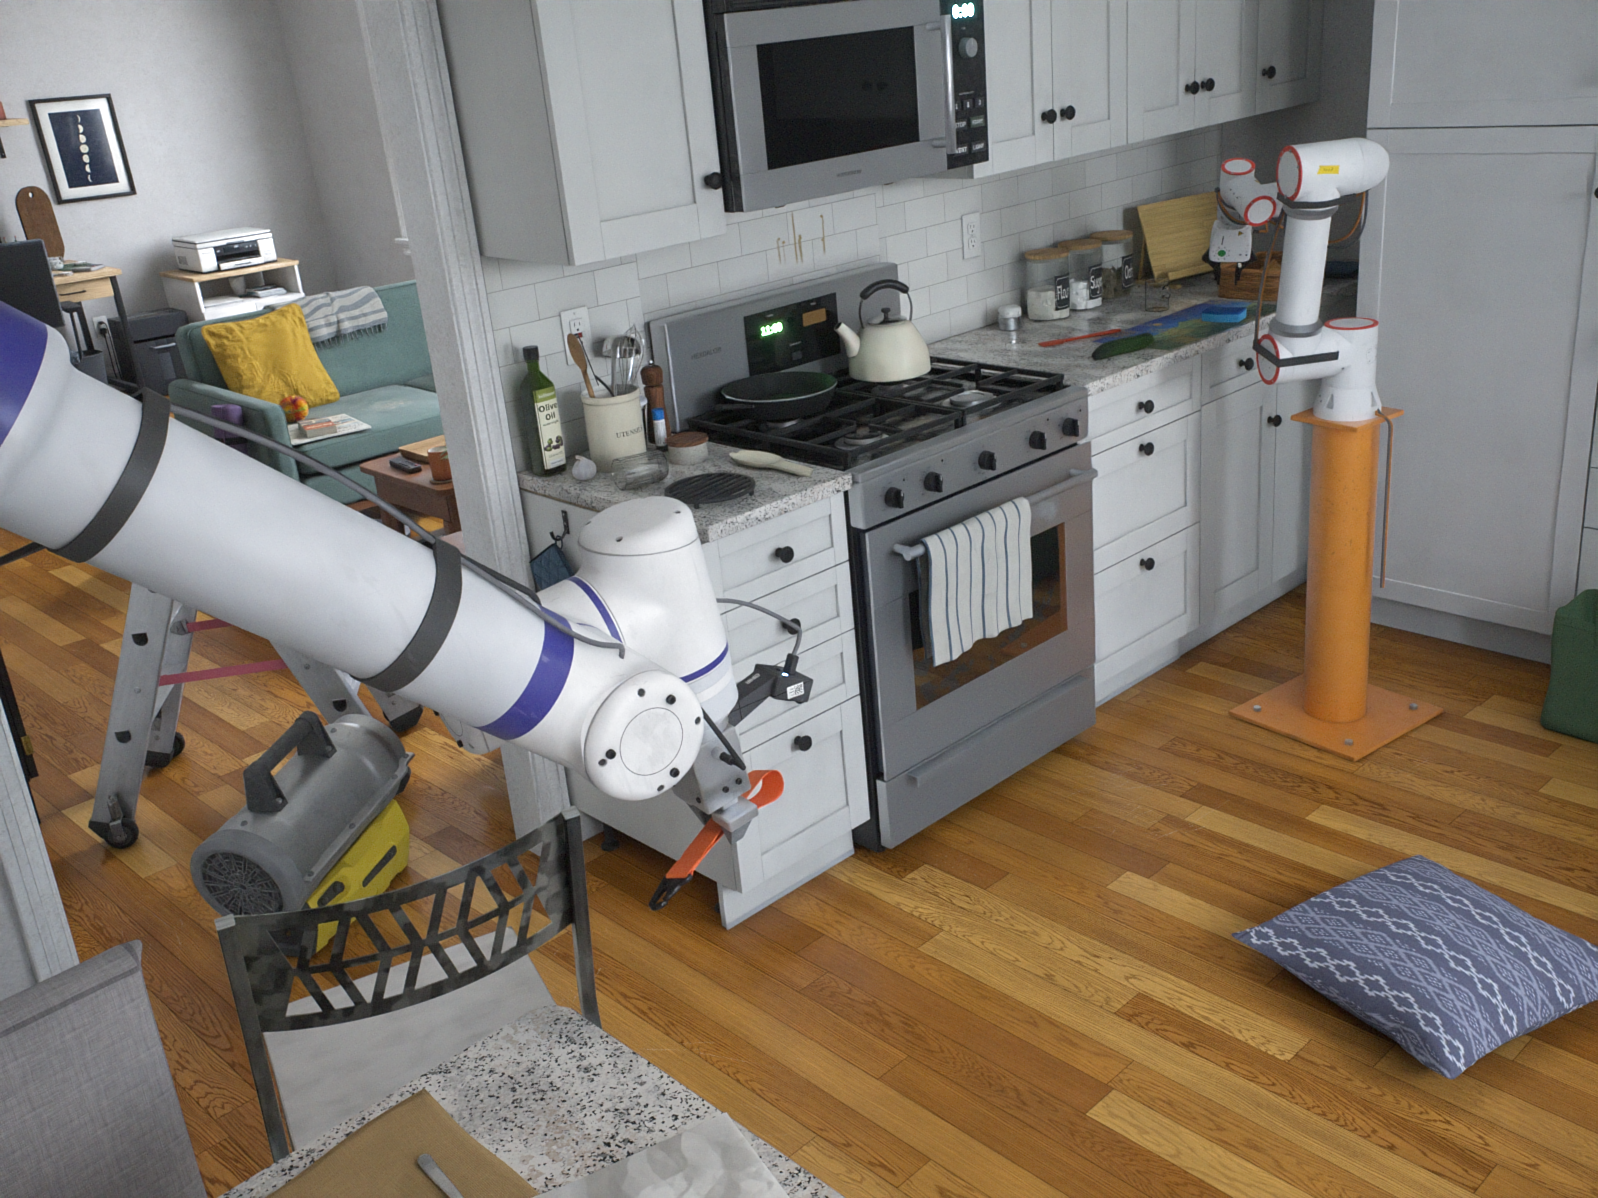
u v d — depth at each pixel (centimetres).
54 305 713.6
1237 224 379.4
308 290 930.7
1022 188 421.9
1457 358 391.7
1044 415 343.4
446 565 102.0
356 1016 189.5
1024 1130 259.2
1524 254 372.7
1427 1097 260.2
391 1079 211.8
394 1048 217.7
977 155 350.0
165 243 868.4
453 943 324.9
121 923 344.3
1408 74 379.2
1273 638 434.5
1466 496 401.2
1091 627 372.7
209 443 92.2
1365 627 374.6
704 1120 133.1
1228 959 298.4
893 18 322.7
